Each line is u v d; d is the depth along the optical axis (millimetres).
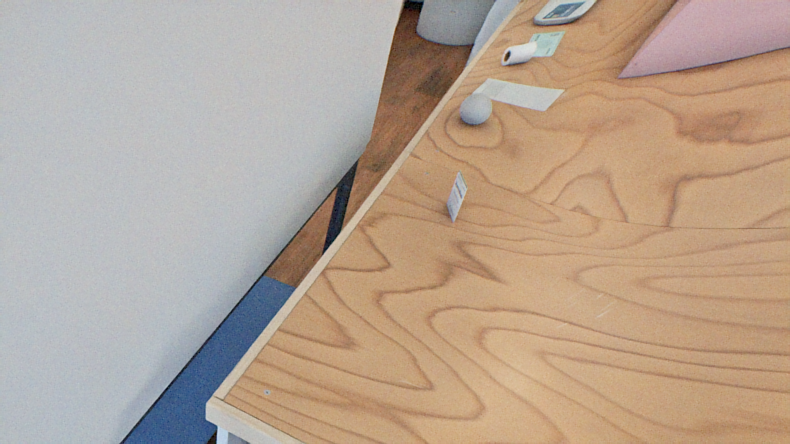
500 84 1332
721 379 722
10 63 395
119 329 726
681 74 1238
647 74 1261
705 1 1201
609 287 845
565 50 1412
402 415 710
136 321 757
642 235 922
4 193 453
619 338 776
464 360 762
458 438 684
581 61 1361
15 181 457
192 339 972
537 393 720
